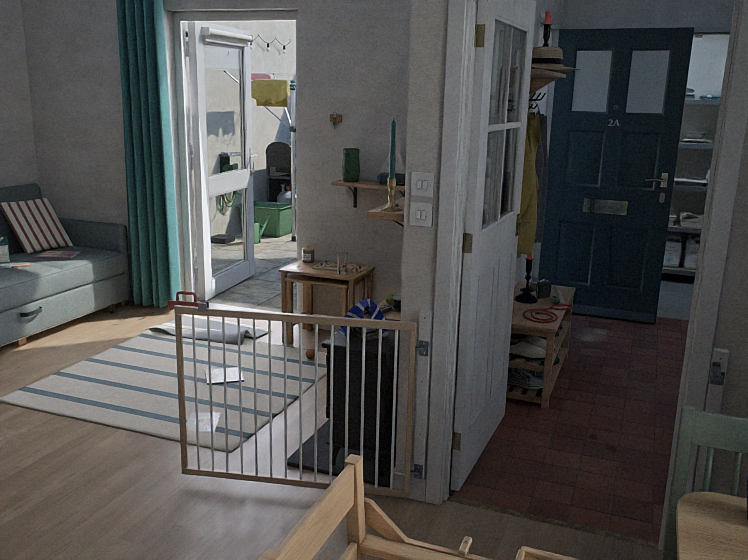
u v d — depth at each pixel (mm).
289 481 2949
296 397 3869
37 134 5529
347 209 4741
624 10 5064
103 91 5223
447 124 2542
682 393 2507
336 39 4507
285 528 2727
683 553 1406
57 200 5605
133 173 5134
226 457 2976
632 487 3076
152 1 4799
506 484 3072
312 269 4610
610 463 3271
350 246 4793
